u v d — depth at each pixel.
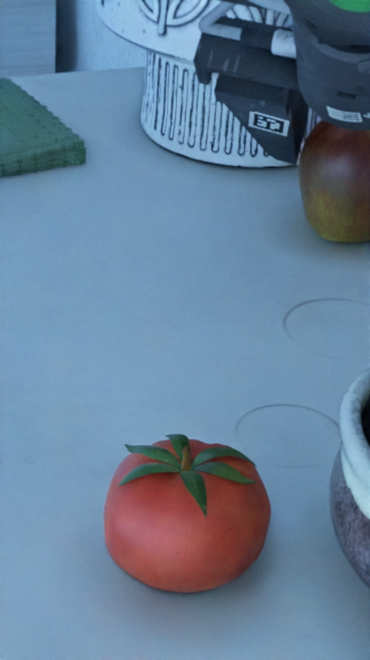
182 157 0.792
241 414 0.570
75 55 1.576
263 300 0.654
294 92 0.646
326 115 0.607
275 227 0.722
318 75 0.573
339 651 0.454
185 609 0.467
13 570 0.479
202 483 0.454
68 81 0.886
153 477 0.458
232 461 0.471
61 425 0.556
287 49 0.608
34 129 0.782
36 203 0.730
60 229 0.705
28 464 0.532
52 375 0.587
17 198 0.734
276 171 0.783
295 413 0.573
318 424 0.567
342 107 0.591
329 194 0.684
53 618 0.460
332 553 0.497
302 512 0.517
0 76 1.533
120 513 0.456
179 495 0.452
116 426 0.558
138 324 0.628
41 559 0.485
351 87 0.569
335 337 0.628
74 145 0.768
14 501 0.512
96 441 0.548
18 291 0.648
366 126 0.606
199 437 0.554
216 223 0.722
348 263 0.692
